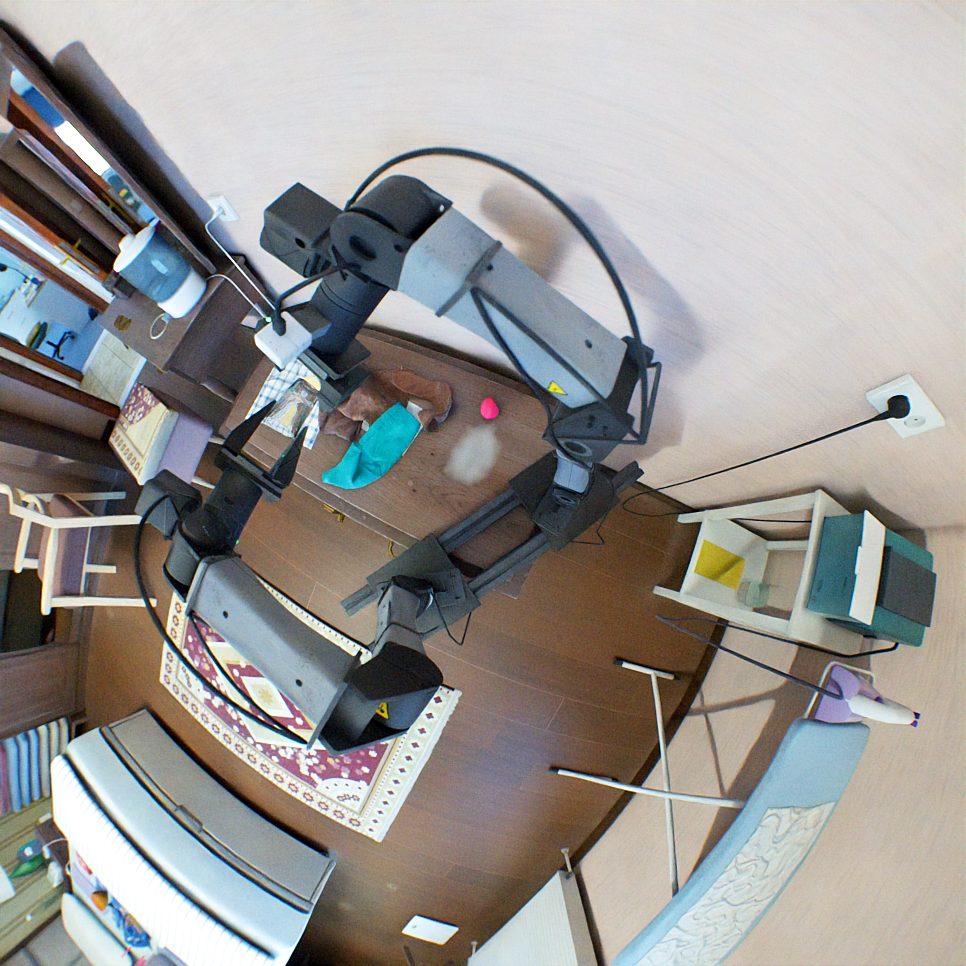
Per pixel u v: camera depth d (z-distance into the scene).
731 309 0.339
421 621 0.606
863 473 0.399
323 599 1.154
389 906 0.692
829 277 0.196
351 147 0.294
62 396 0.861
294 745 0.973
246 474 0.302
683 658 1.093
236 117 0.218
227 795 0.775
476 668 1.103
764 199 0.177
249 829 0.670
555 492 0.540
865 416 0.303
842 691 0.259
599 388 0.208
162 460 0.847
